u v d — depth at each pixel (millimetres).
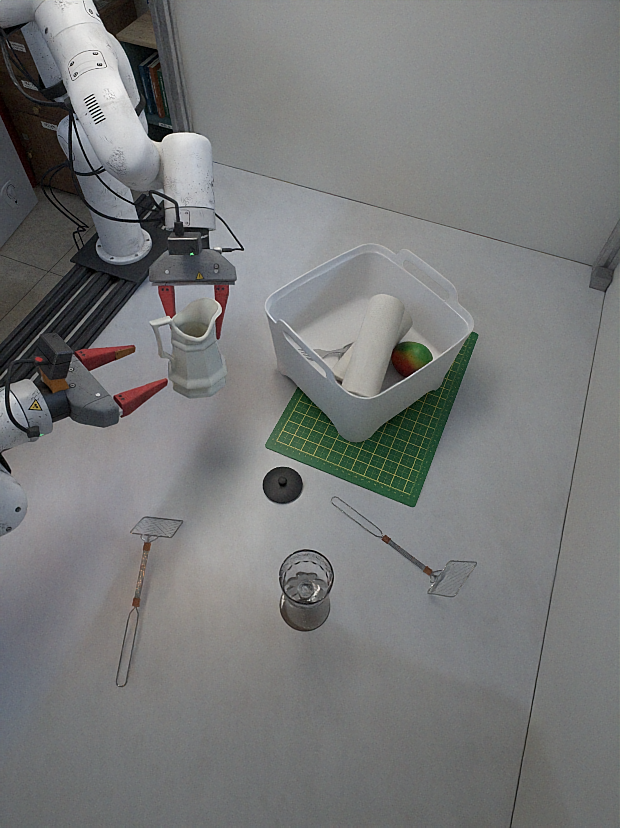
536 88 1109
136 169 768
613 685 617
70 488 1014
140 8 2439
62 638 874
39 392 700
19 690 834
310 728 813
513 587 930
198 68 1362
